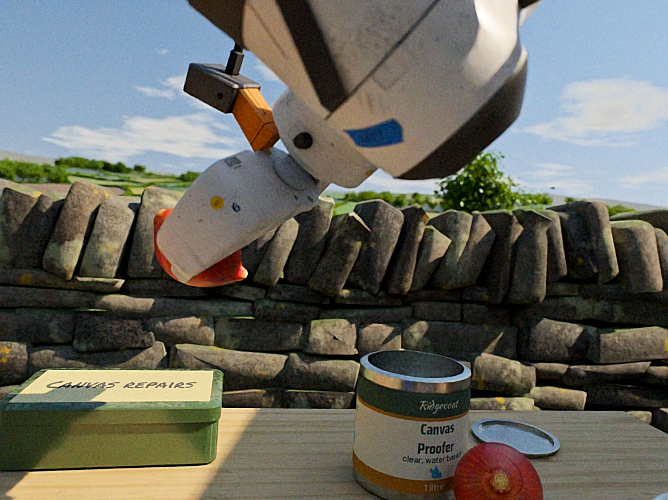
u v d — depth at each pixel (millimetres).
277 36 211
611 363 1386
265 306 1238
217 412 481
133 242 1179
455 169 243
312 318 1263
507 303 1440
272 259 1209
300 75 222
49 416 446
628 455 569
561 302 1381
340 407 1244
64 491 420
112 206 1152
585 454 564
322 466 494
